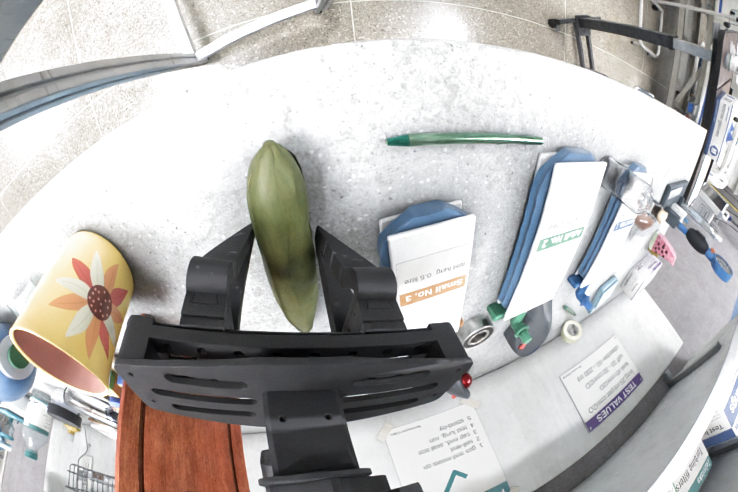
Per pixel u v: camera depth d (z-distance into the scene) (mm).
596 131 192
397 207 197
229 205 157
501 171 199
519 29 792
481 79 144
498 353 483
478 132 172
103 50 373
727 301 452
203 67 639
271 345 91
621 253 416
